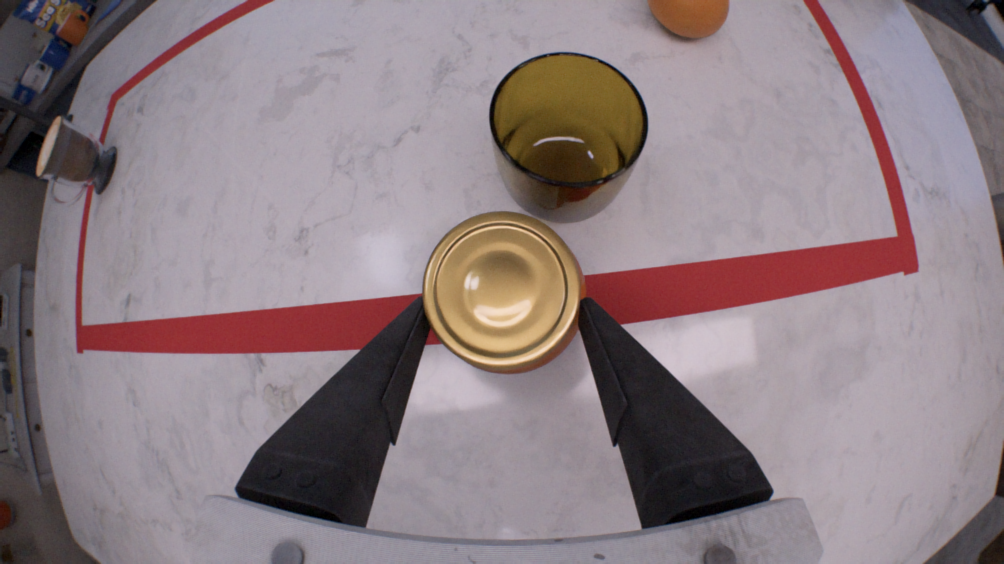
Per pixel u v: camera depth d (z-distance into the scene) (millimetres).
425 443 235
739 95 250
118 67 349
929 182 223
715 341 229
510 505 226
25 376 545
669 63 258
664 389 97
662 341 233
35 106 453
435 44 275
